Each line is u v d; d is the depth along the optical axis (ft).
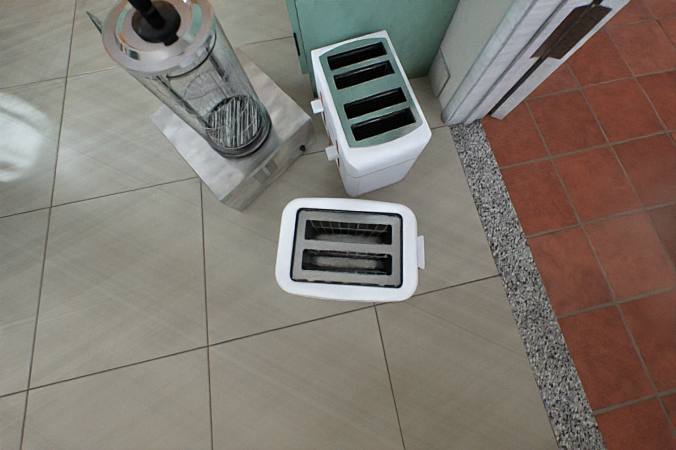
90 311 1.697
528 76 1.617
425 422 1.525
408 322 1.672
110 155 2.004
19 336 1.657
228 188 1.556
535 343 1.635
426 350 1.627
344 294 1.005
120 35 0.919
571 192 1.913
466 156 1.990
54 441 1.504
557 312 1.686
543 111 2.102
